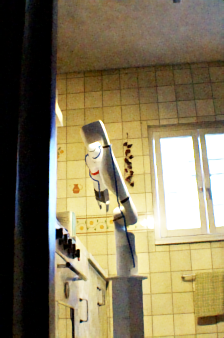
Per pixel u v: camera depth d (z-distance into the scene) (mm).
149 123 3784
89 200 3617
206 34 3566
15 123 371
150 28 3496
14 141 365
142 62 3923
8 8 403
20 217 357
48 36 463
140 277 2112
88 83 3992
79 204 3615
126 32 3539
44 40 462
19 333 328
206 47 3727
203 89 3833
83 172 3706
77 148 3787
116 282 2119
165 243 3393
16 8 410
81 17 3362
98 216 3562
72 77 4034
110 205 3581
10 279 326
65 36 3568
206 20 3405
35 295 373
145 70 3966
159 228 3507
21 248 353
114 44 3680
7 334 313
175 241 3387
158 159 3702
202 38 3614
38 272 379
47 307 368
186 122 3746
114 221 2225
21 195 364
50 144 423
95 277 2813
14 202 347
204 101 3792
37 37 457
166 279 3326
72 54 3794
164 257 3386
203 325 3173
